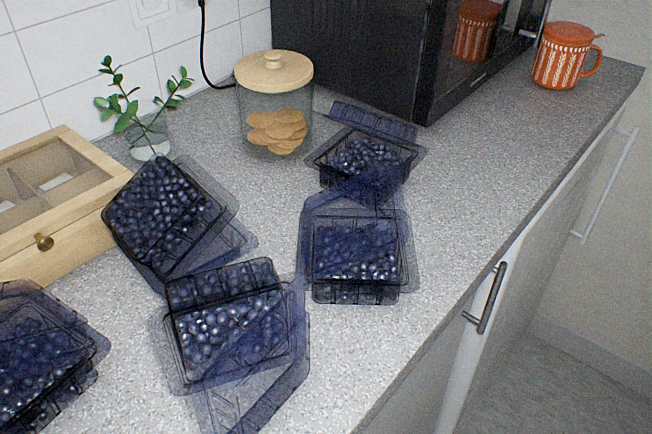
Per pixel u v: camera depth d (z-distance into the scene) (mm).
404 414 893
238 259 678
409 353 577
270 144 836
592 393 1550
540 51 1009
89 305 619
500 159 852
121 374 552
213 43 984
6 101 738
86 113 843
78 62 796
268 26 1078
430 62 820
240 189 784
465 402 1173
